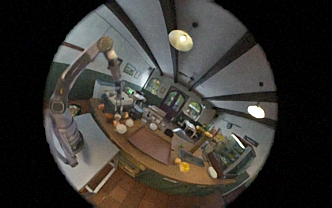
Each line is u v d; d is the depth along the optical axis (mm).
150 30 701
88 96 1232
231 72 604
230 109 1716
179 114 4139
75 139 107
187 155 589
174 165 416
